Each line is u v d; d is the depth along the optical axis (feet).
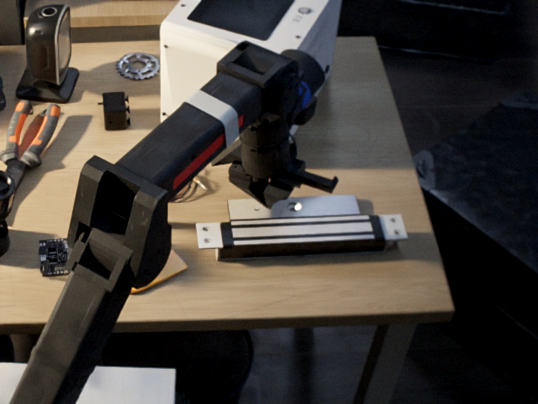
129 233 3.156
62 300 3.336
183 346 6.451
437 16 8.601
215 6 4.542
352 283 4.255
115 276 3.218
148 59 5.375
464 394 6.494
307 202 4.551
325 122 4.956
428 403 6.473
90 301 3.283
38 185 4.780
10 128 4.953
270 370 6.760
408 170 4.693
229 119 3.322
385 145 4.818
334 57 5.299
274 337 6.946
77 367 3.323
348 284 4.253
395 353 4.537
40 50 4.929
